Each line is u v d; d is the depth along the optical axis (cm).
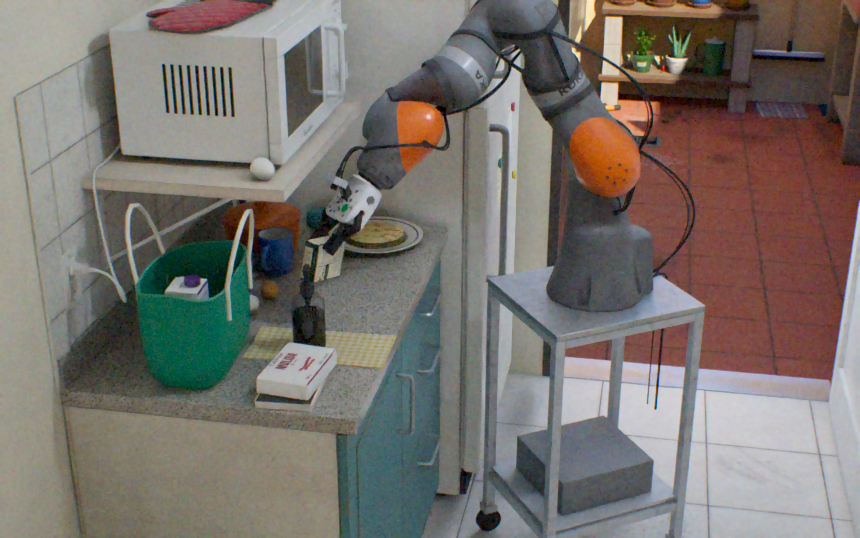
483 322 333.8
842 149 643.0
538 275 318.6
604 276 297.3
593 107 282.2
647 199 593.6
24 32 216.0
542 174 401.4
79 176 240.3
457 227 323.0
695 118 717.8
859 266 379.5
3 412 219.1
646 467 322.9
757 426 400.1
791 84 744.5
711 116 721.5
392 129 259.4
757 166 638.9
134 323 266.8
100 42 245.6
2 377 217.8
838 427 385.7
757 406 412.0
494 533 346.6
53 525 241.8
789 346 452.2
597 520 318.2
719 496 363.5
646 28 747.3
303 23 248.6
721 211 579.0
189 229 298.4
